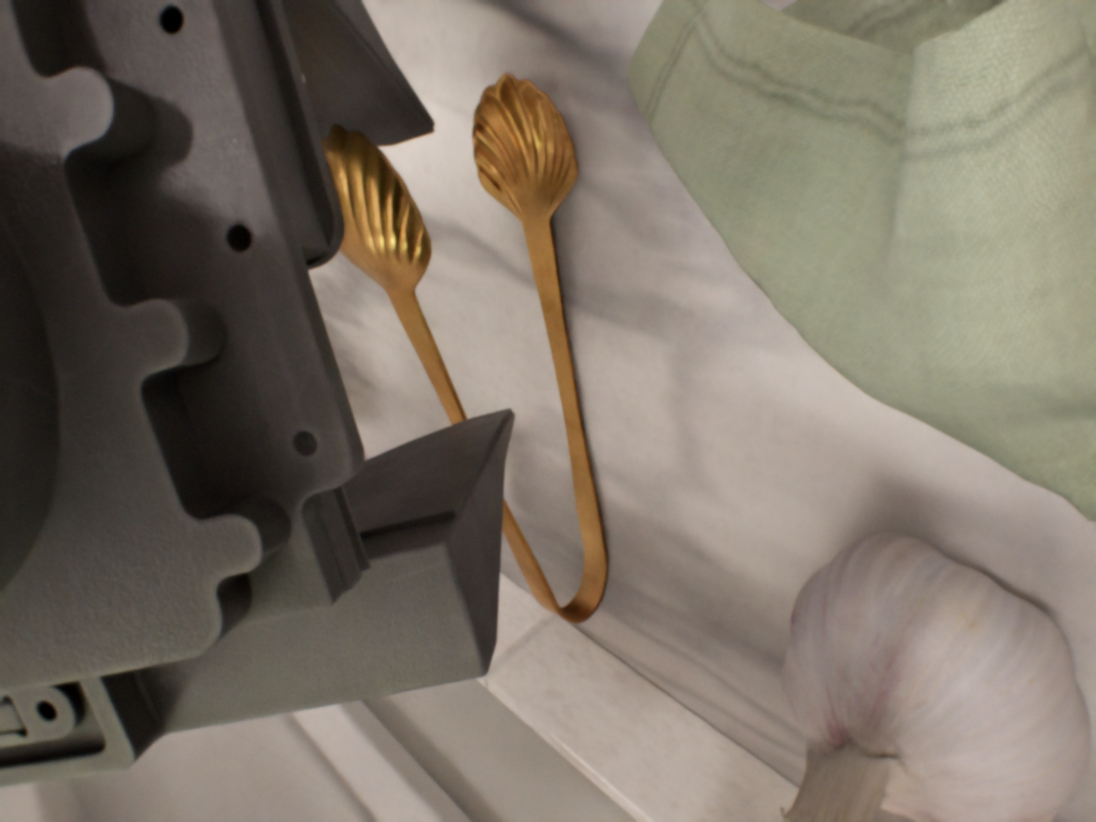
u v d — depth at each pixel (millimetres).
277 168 61
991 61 59
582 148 151
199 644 59
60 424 56
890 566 114
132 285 57
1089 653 117
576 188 157
